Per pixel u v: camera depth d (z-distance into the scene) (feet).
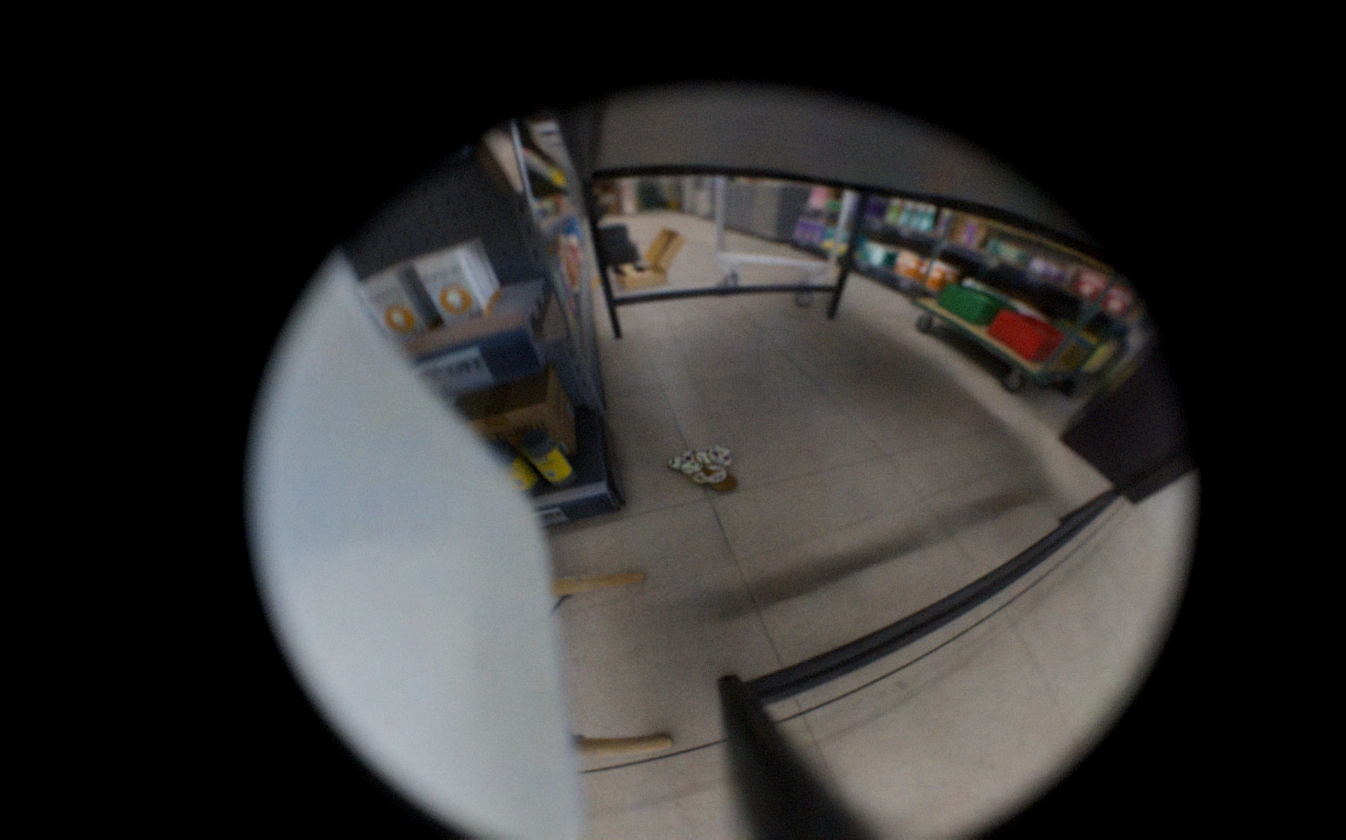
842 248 8.222
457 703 0.535
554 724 0.472
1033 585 2.113
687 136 1.027
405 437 0.573
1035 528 2.487
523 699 0.522
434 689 0.556
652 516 2.503
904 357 4.467
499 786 0.406
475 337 1.040
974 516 2.571
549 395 1.902
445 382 1.117
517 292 1.344
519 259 1.434
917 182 1.660
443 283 0.900
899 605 2.067
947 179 1.199
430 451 0.607
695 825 1.175
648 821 1.176
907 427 3.327
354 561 0.742
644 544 2.343
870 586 2.163
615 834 1.101
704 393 3.573
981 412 3.650
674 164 2.249
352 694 0.492
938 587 2.147
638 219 20.354
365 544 0.761
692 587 2.144
